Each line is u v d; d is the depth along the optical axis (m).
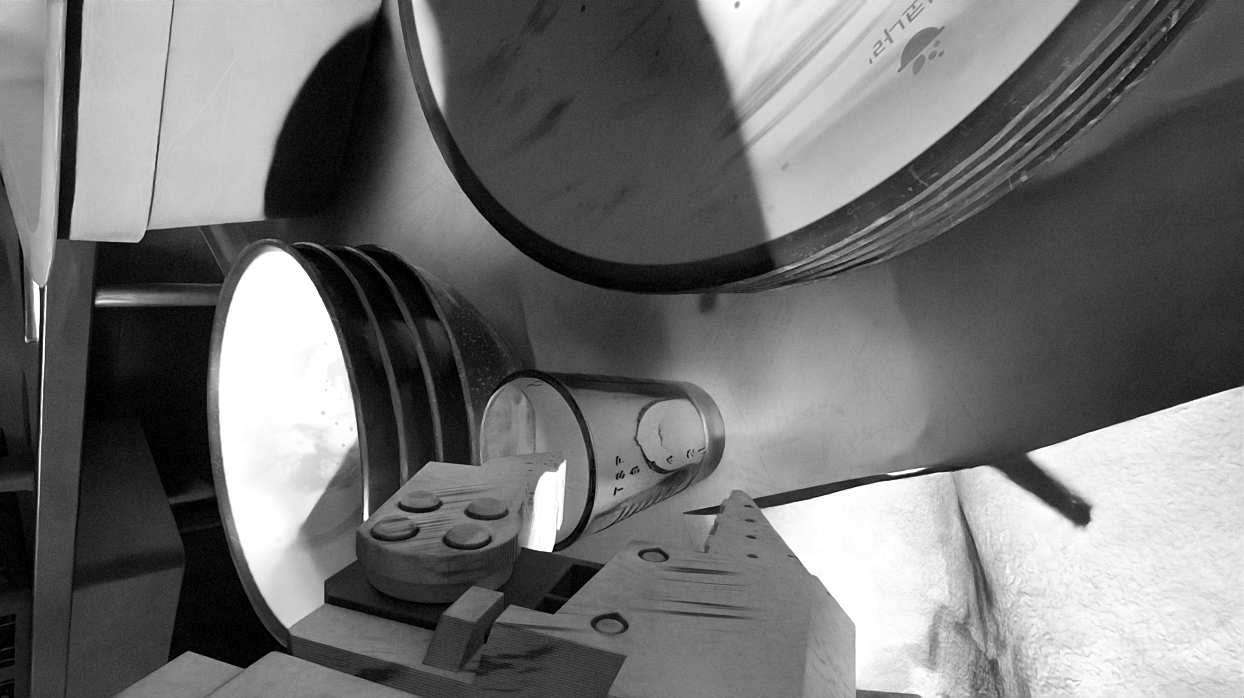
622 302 0.253
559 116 0.209
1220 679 0.116
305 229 0.438
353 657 0.087
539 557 0.113
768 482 0.215
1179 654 0.119
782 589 0.100
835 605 0.103
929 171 0.122
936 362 0.178
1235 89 0.136
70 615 1.522
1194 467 0.116
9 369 1.601
